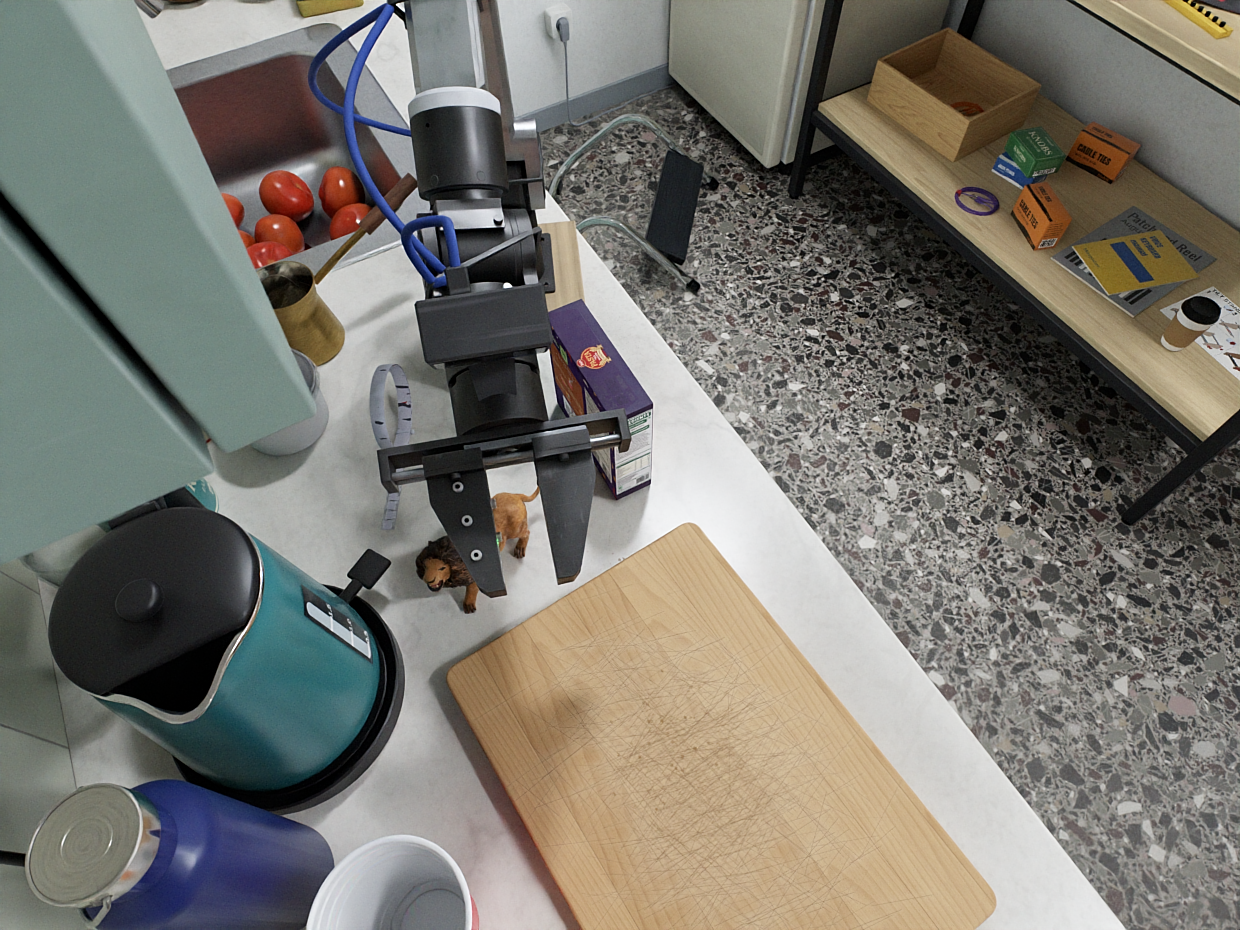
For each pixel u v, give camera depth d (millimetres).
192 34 1151
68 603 449
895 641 653
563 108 2424
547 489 461
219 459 762
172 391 123
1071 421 1840
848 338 1986
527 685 618
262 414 136
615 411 478
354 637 578
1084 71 1915
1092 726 1480
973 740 610
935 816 583
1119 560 1655
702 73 2316
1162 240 1711
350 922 491
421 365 817
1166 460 1779
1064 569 1647
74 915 535
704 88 2342
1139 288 1640
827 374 1928
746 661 624
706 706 607
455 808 593
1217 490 1736
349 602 641
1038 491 1745
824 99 2042
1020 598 1616
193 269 109
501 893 563
